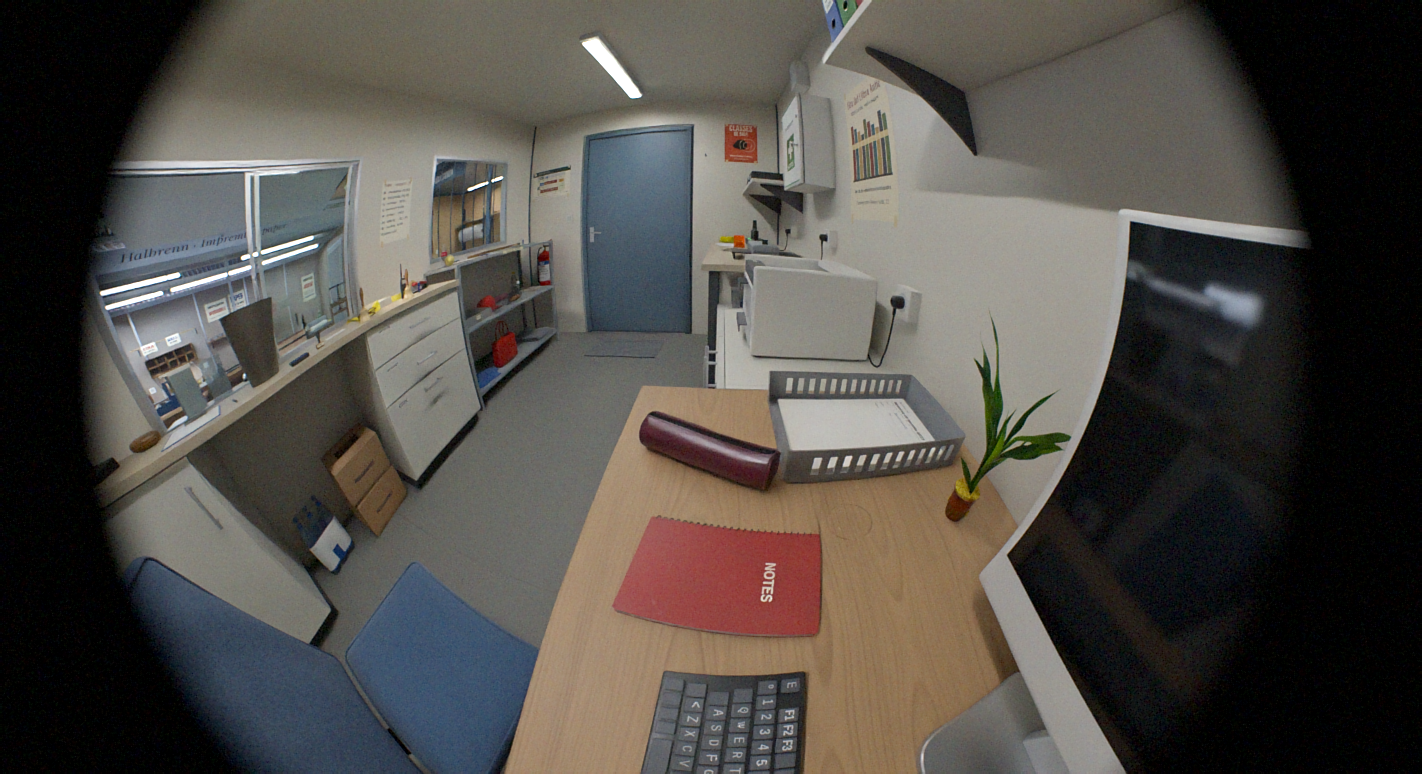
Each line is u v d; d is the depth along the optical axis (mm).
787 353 922
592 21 807
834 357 917
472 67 821
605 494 434
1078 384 177
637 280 3177
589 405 2070
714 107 2415
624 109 2440
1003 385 382
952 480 407
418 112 858
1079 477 74
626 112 2456
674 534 363
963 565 245
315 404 582
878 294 978
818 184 1285
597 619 247
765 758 77
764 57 1374
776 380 668
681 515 407
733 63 1526
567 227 2964
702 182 2753
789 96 1823
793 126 1266
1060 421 213
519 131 2226
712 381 1643
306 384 520
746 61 1473
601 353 2848
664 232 2981
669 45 1244
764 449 443
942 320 610
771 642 225
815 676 173
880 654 175
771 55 1327
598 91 1922
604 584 294
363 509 649
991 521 292
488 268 2381
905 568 280
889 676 142
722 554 334
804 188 1469
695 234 2957
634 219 2940
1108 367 58
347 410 854
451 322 1452
